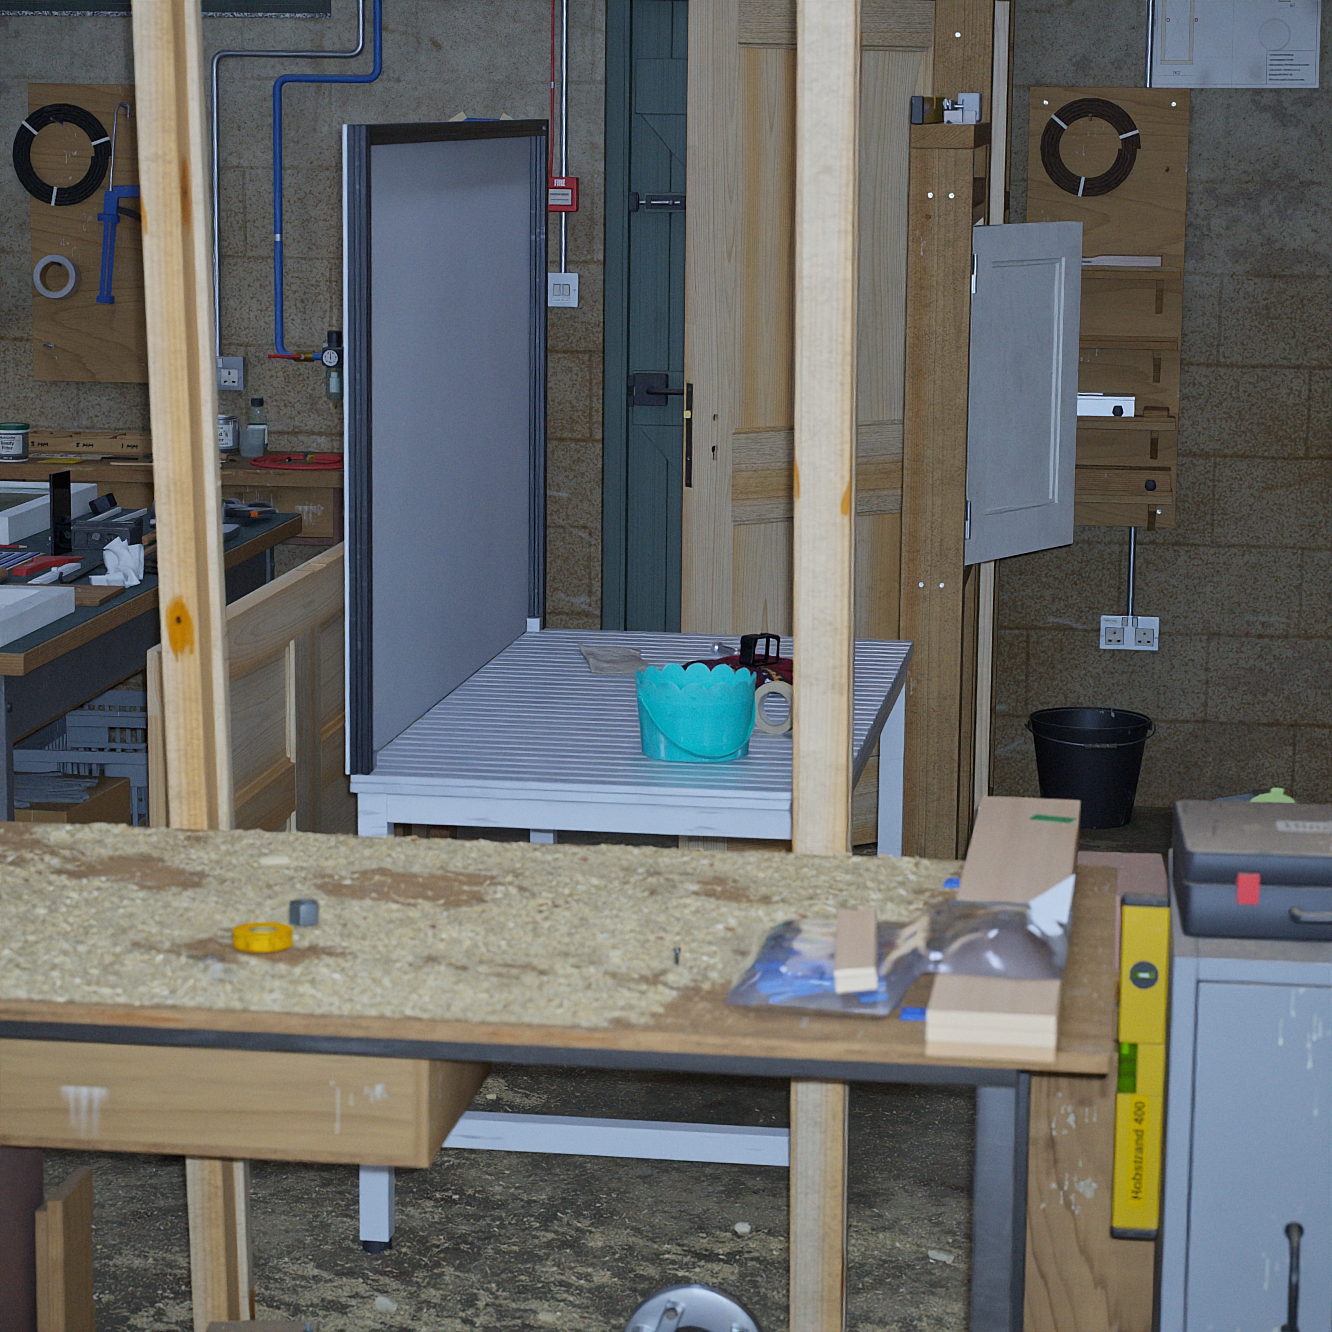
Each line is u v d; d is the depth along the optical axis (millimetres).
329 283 8686
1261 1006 3494
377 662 5267
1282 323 8382
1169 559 8513
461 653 5897
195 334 4017
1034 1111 4226
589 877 3901
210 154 8673
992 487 6731
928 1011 3174
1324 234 8333
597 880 3877
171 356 3983
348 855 3989
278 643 6110
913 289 6495
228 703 4176
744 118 7628
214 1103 3598
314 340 8715
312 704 6385
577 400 8649
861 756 5389
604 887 3849
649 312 8700
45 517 7068
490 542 6116
